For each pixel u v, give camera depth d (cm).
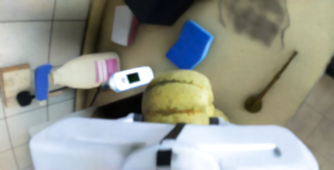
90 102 70.1
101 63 49.4
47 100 57.0
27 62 44.6
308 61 27.8
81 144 9.2
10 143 51.0
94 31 56.9
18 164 57.6
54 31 46.9
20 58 42.3
